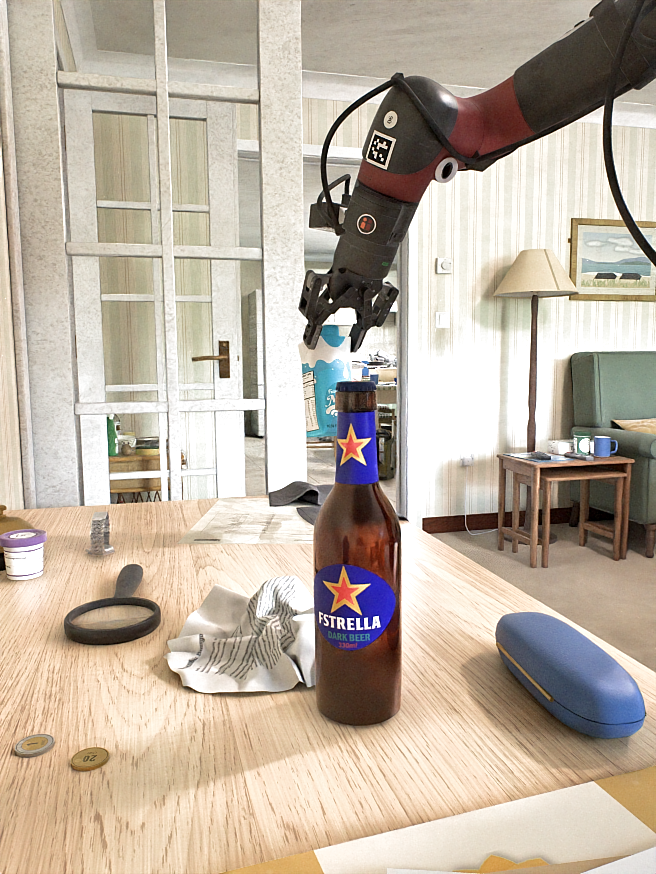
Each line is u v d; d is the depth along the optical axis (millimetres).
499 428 3957
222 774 404
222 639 554
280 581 598
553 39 3064
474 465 3943
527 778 397
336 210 911
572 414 4069
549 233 3901
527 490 3760
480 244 3803
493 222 3808
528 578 3103
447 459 3896
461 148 831
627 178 3989
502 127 853
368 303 921
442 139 772
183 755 424
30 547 764
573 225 3911
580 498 3605
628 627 2531
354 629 443
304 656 514
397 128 772
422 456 3855
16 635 612
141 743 437
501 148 839
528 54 3213
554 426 4047
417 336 3768
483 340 3871
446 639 595
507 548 3594
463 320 3827
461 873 315
